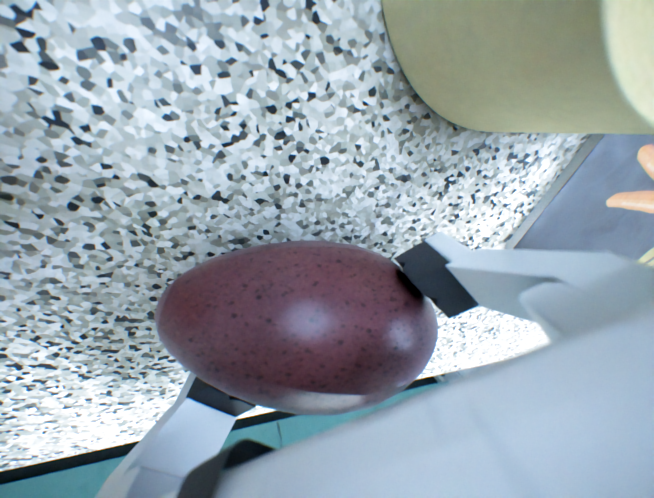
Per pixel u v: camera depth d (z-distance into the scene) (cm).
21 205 6.9
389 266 7.1
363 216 10.1
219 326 5.5
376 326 5.7
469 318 16.5
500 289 5.1
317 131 8.0
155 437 6.8
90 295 8.8
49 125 6.2
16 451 11.8
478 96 6.6
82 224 7.6
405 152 9.1
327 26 6.7
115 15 5.6
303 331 5.4
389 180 9.6
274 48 6.6
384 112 8.2
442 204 10.9
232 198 8.4
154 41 5.9
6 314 8.4
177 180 7.6
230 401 7.9
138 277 8.9
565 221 13.0
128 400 12.0
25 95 5.8
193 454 7.2
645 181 13.1
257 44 6.5
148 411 12.8
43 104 6.0
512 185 11.4
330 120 7.9
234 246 9.3
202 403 7.8
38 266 7.9
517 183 11.4
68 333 9.3
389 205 10.2
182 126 7.0
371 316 5.8
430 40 6.1
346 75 7.4
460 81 6.5
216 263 6.6
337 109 7.8
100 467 106.8
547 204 12.1
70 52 5.7
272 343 5.3
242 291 5.7
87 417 11.9
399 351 5.9
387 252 11.5
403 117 8.5
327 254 6.7
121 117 6.5
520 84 5.5
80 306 8.9
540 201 12.3
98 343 9.9
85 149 6.7
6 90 5.7
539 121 6.5
